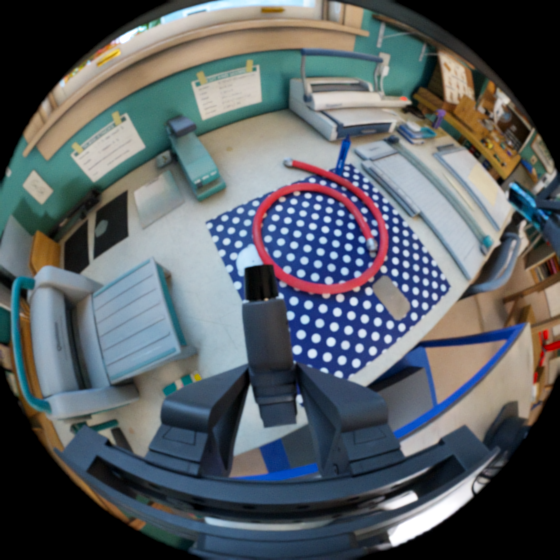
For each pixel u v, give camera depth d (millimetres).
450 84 435
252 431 246
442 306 308
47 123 125
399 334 293
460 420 199
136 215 385
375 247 328
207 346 291
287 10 228
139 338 228
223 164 430
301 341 294
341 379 87
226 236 357
